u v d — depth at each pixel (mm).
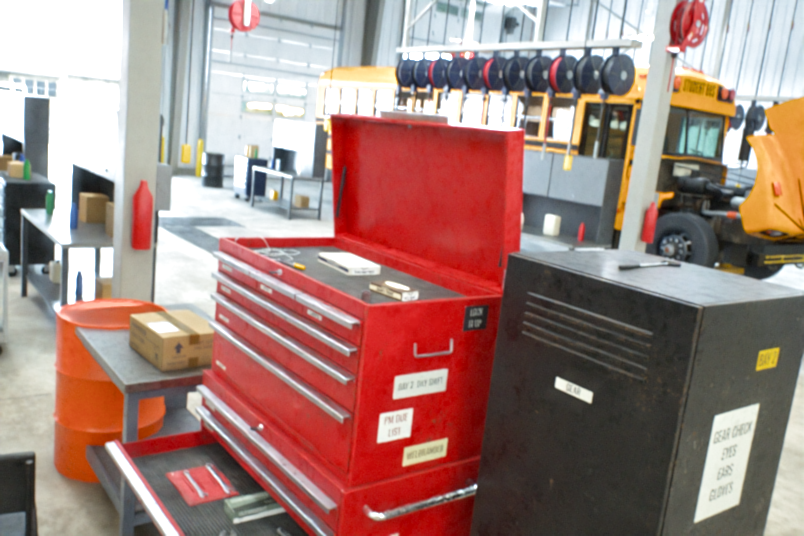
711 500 1799
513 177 2206
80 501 3706
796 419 6085
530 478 1993
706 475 1756
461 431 2307
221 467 2743
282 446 2349
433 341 2152
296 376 2315
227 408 2671
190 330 3362
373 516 2069
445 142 2490
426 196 2626
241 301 2636
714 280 1938
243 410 2585
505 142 2170
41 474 3925
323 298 2171
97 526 3507
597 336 1799
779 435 1959
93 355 3468
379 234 2918
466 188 2440
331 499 2106
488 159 2330
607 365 1772
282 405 2398
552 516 1933
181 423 4241
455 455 2314
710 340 1631
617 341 1752
